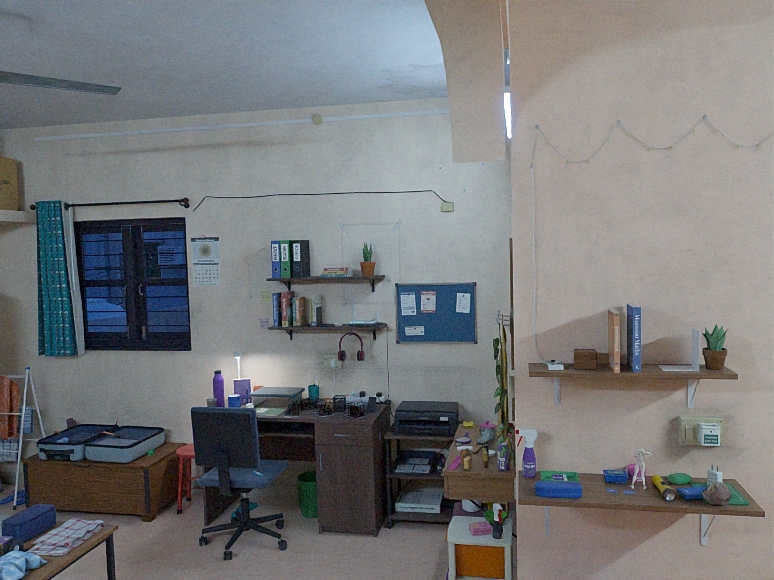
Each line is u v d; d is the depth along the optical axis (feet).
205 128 15.449
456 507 11.386
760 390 7.244
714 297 7.272
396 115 14.528
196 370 15.980
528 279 7.661
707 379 7.346
